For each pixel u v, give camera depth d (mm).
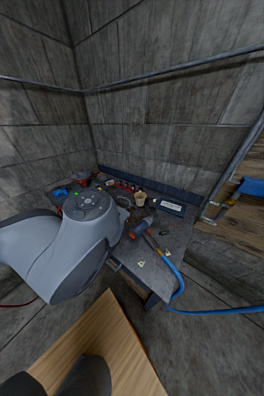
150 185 933
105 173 1145
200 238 958
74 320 910
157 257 484
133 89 672
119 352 387
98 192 168
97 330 428
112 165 1181
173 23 453
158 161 821
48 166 924
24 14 575
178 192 801
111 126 920
